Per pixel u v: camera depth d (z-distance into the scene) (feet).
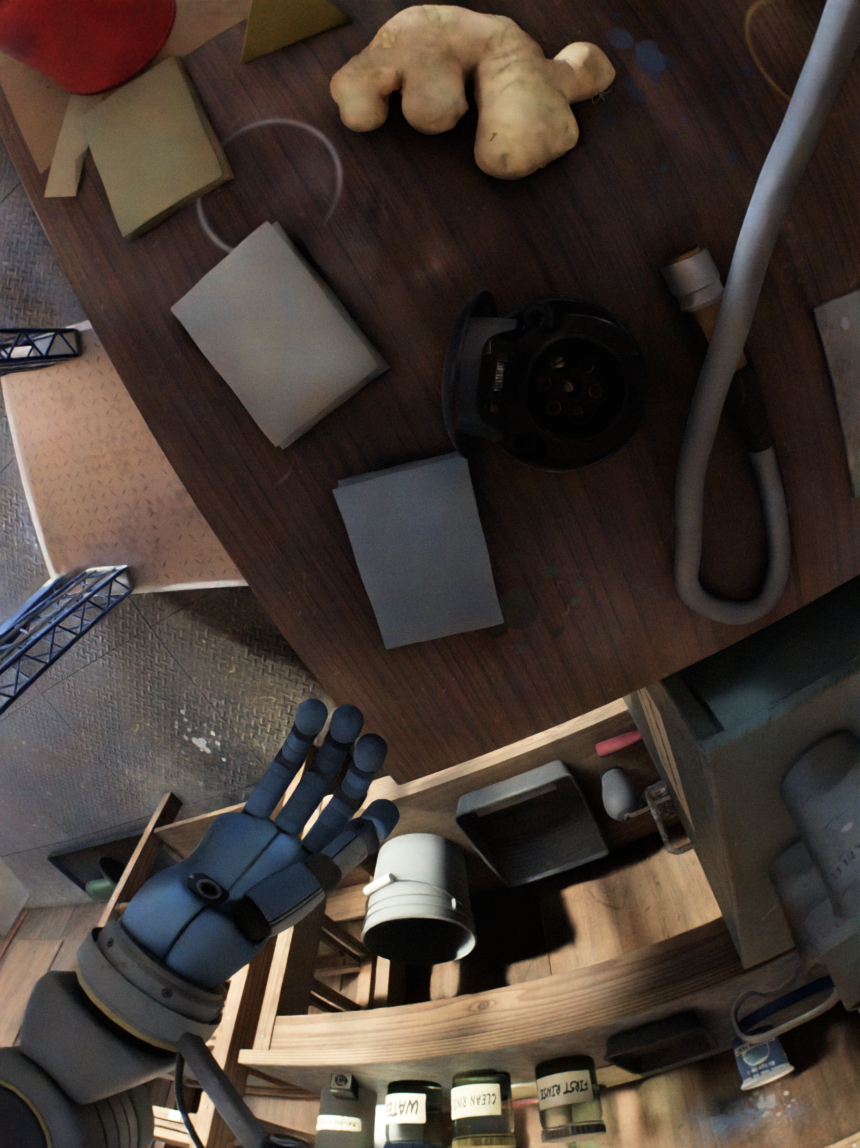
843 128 0.538
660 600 0.927
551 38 0.529
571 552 0.889
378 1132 2.133
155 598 4.082
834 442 0.790
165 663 4.354
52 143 0.566
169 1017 0.425
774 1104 1.619
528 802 3.572
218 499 0.851
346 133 0.608
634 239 0.672
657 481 0.834
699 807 1.303
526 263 0.696
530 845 3.620
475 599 0.856
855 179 0.579
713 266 0.619
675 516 0.804
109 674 4.428
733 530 0.868
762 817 1.020
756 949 1.361
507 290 0.714
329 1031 2.075
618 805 3.119
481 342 0.433
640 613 0.938
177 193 0.615
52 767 5.050
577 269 0.697
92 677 4.452
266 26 0.479
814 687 0.887
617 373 0.646
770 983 1.548
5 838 5.878
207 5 0.482
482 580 0.844
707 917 2.973
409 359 0.760
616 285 0.705
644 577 0.907
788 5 0.437
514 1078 1.948
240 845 0.690
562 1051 1.731
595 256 0.687
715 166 0.607
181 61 0.519
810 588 0.915
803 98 0.320
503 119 0.526
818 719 0.897
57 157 0.579
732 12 0.467
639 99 0.567
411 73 0.498
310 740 0.777
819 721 0.899
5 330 1.999
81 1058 0.351
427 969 3.670
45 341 2.605
